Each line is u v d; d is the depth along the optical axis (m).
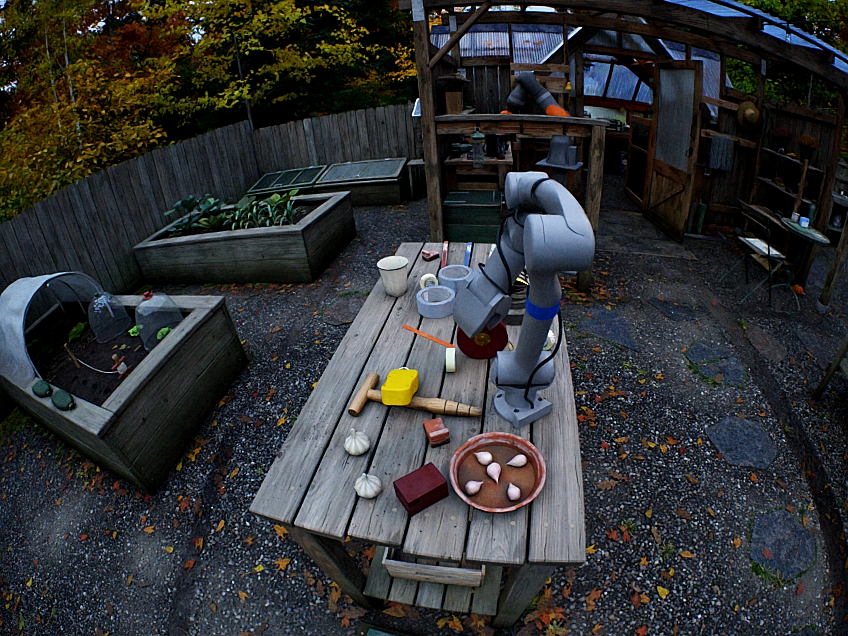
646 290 2.619
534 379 0.675
